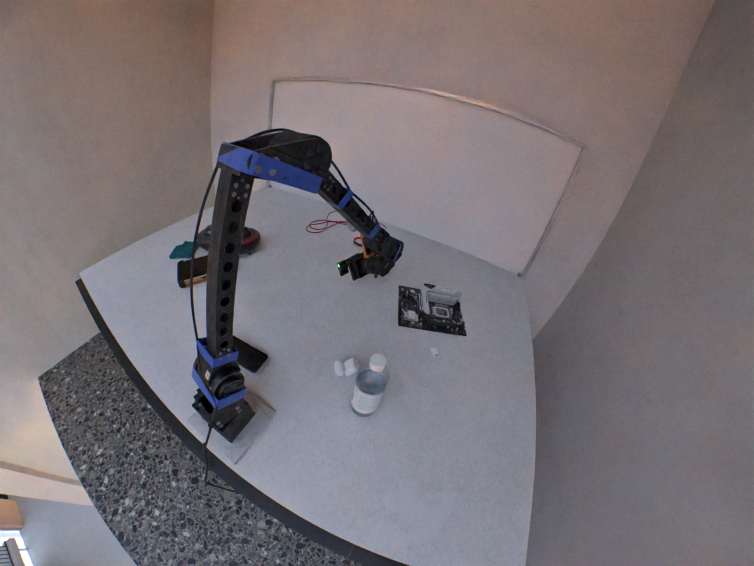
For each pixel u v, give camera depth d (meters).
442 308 0.875
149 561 0.448
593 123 0.734
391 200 1.312
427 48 0.853
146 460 0.777
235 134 1.531
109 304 0.546
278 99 1.205
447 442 0.500
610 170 0.797
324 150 0.294
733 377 0.220
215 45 1.146
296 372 0.581
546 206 0.992
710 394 0.257
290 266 0.917
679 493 0.222
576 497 0.482
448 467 0.449
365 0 0.781
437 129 1.020
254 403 0.477
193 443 0.370
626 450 0.416
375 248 0.640
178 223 1.016
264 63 1.145
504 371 0.699
